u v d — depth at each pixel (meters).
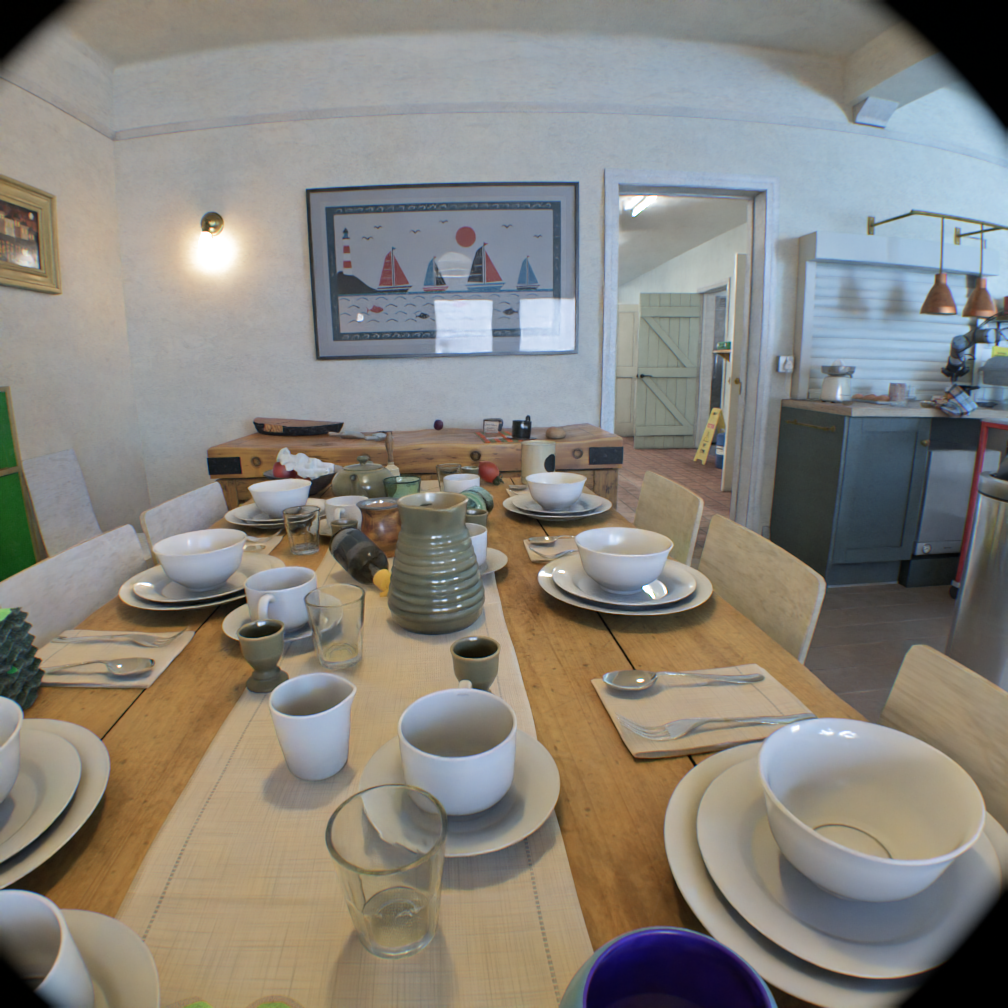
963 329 2.892
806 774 0.387
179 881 0.361
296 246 2.787
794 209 2.780
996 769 0.399
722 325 7.349
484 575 0.937
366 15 2.355
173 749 0.506
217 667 0.658
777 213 2.766
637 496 4.810
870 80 2.393
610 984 0.275
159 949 0.308
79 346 2.462
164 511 1.178
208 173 2.684
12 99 1.841
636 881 0.363
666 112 2.648
